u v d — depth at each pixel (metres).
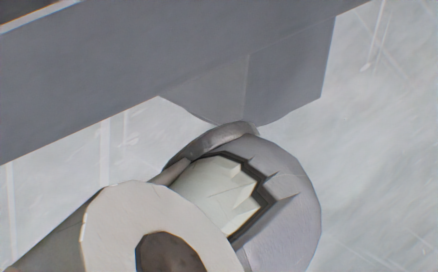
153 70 0.162
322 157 0.274
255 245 0.119
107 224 0.106
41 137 0.160
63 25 0.145
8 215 0.220
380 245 0.333
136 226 0.108
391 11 0.244
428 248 0.356
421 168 0.310
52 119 0.158
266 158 0.129
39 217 0.226
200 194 0.123
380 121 0.278
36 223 0.227
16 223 0.223
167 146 0.233
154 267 0.106
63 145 0.214
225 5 0.159
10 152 0.158
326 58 0.184
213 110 0.187
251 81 0.178
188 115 0.230
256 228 0.120
